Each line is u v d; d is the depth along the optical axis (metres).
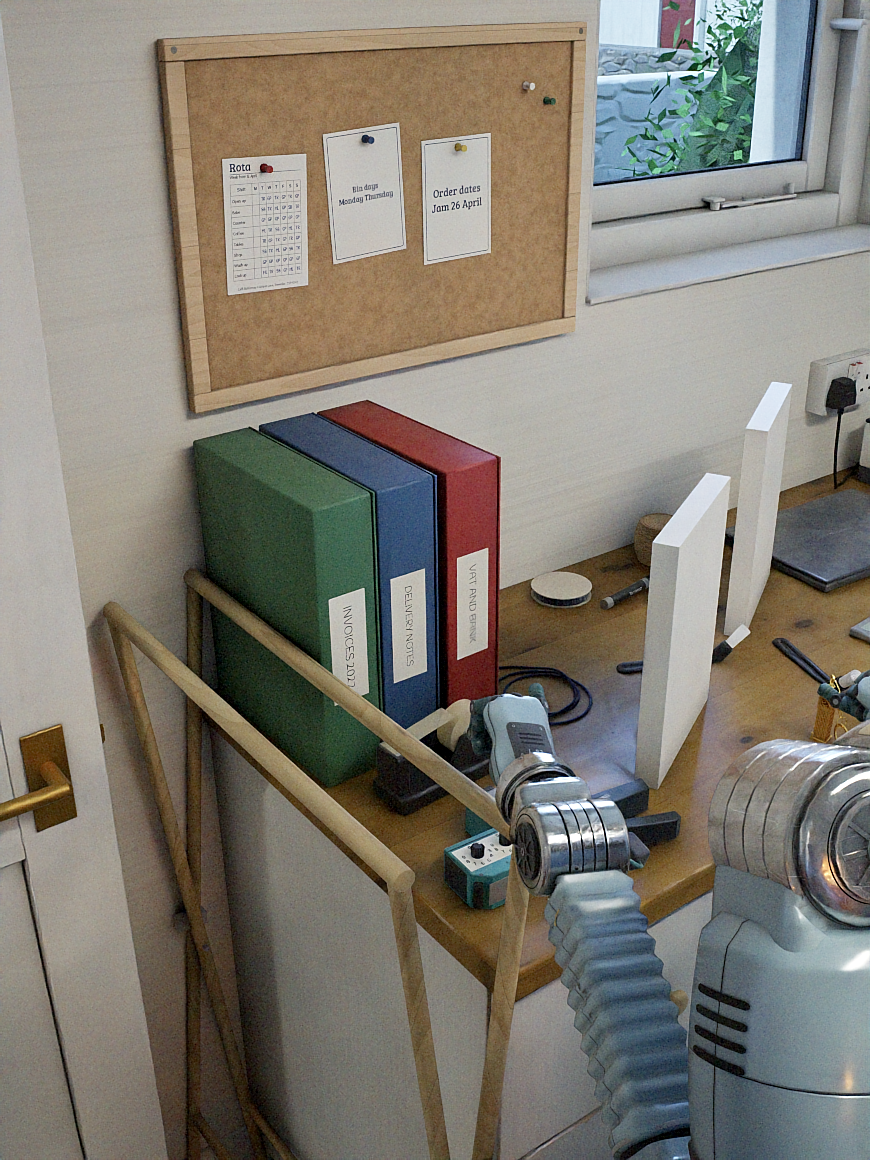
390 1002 1.377
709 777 1.404
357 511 1.276
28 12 1.175
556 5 1.533
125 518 1.434
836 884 0.623
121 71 1.249
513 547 1.828
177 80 1.265
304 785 1.110
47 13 1.186
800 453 2.170
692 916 1.323
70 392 1.340
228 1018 1.767
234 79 1.306
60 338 1.312
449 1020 1.269
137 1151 1.533
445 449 1.390
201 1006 1.784
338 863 1.390
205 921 1.684
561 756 1.445
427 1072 1.122
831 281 2.052
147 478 1.433
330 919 1.452
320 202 1.420
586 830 0.882
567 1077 1.291
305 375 1.486
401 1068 1.402
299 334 1.466
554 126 1.579
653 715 1.347
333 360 1.508
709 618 1.465
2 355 1.084
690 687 1.441
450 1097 1.318
